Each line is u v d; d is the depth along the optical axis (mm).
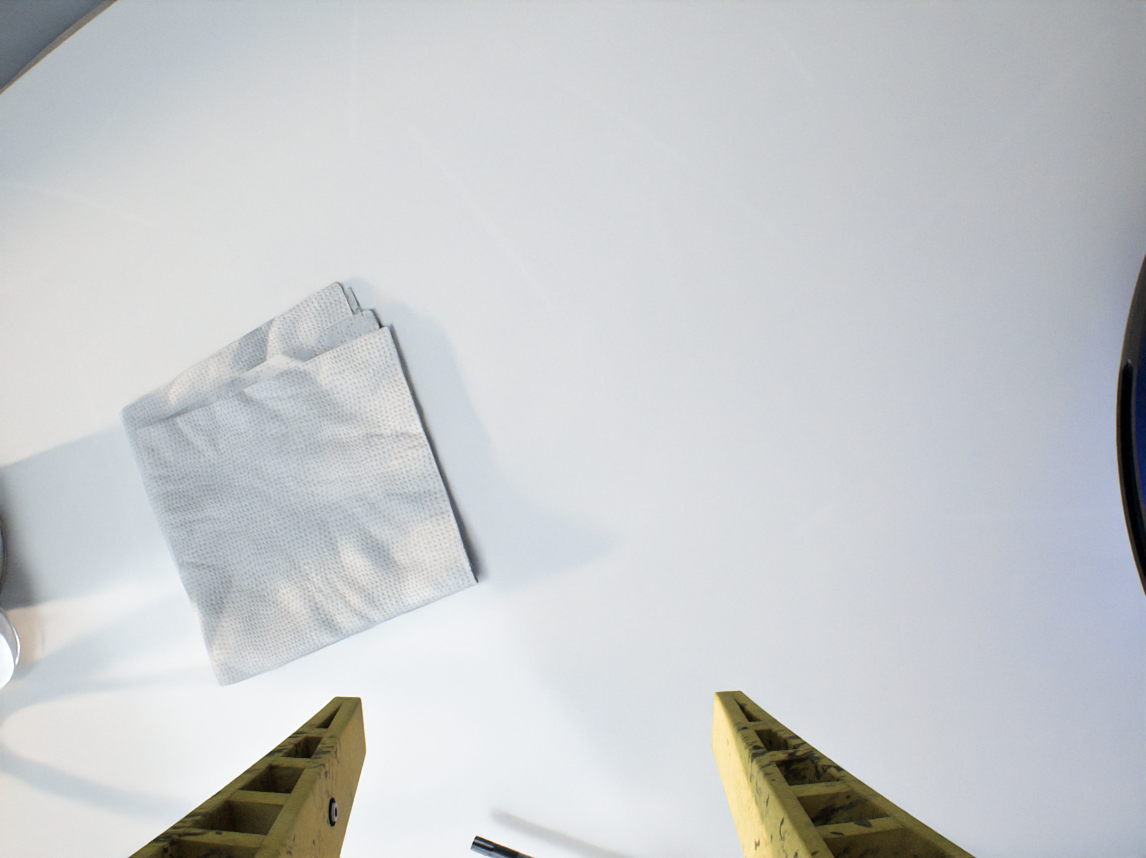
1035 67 351
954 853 77
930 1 359
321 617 351
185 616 366
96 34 405
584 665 347
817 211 355
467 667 352
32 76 407
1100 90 346
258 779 100
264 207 381
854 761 331
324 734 115
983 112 351
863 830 85
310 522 360
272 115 386
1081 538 330
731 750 119
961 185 349
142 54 399
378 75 382
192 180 387
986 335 342
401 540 353
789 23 364
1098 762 318
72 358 385
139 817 360
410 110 378
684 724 340
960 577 334
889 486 341
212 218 384
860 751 331
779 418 348
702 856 334
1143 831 311
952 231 348
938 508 338
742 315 354
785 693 337
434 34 381
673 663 343
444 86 378
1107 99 345
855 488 342
